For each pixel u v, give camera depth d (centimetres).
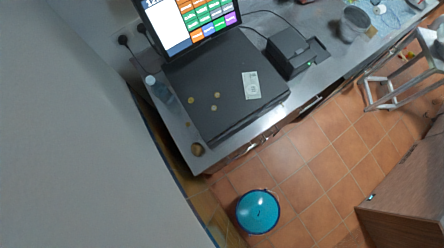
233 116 74.0
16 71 21.3
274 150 170.1
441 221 67.5
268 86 77.0
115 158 42.7
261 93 76.3
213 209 117.4
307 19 98.8
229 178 164.7
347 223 150.9
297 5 101.8
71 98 35.8
